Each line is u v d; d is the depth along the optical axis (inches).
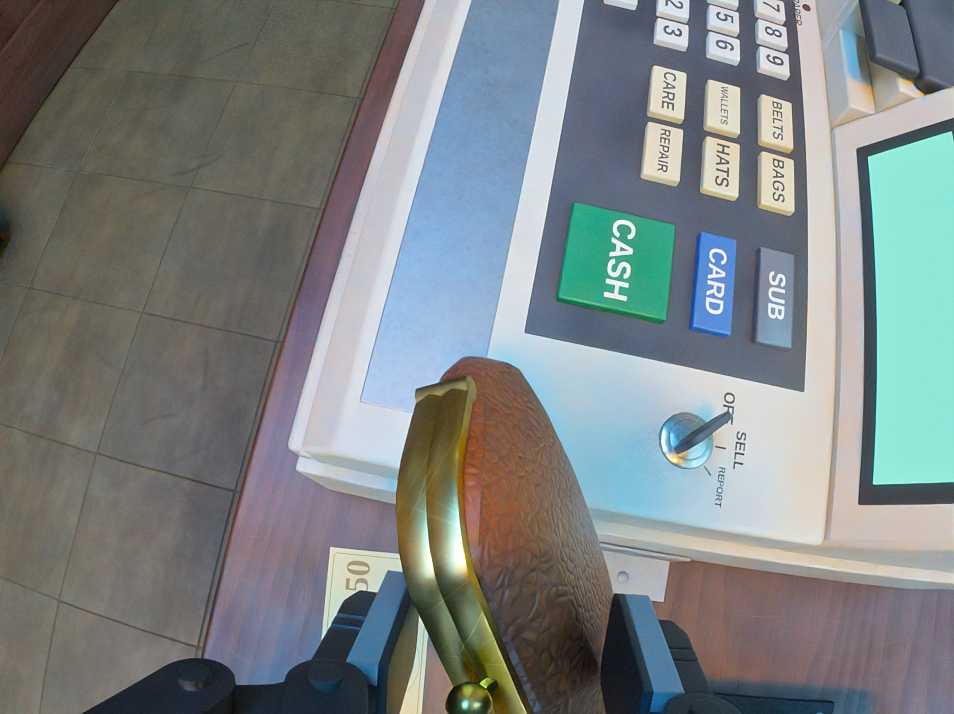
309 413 13.22
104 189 58.65
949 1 11.91
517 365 11.17
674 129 12.51
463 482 4.53
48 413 52.20
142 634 47.54
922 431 9.65
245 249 57.43
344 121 61.78
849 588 16.30
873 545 9.81
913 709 15.28
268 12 65.74
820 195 12.54
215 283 56.38
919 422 9.74
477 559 4.34
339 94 62.72
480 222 11.89
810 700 15.22
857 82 12.59
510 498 4.73
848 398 11.07
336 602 15.65
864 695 15.42
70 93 61.94
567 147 12.46
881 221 11.42
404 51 20.57
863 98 12.46
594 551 6.08
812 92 13.36
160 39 64.31
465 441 4.79
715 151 12.42
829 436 11.09
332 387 11.34
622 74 13.08
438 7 14.29
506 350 11.24
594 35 13.37
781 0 14.19
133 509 50.40
